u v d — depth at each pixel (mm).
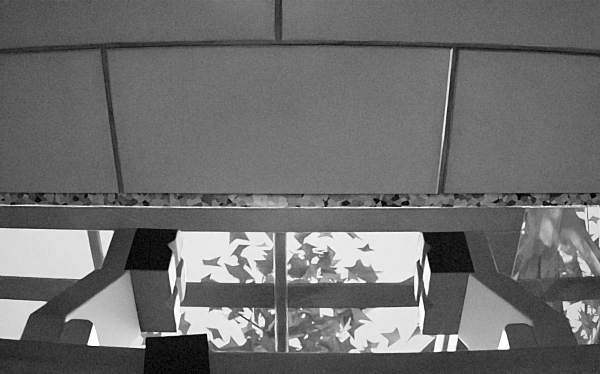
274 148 450
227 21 408
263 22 408
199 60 420
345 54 418
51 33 409
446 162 456
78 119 439
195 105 435
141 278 152
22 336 131
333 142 448
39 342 120
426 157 454
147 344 119
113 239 160
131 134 445
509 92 430
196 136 446
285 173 460
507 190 467
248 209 536
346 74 425
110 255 155
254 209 536
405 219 541
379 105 435
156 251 156
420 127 443
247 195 469
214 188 465
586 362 115
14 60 418
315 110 437
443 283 152
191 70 423
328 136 446
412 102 434
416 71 424
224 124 442
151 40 413
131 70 423
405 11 404
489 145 449
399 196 470
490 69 422
